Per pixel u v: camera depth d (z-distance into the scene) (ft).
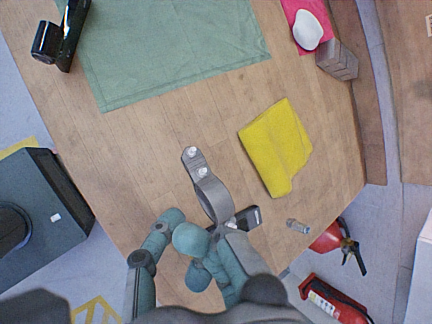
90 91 0.723
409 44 1.026
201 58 0.911
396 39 1.076
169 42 0.834
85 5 0.622
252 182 1.127
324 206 1.479
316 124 1.331
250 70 1.043
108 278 3.508
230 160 1.049
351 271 2.644
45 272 2.975
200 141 0.964
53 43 0.494
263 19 1.046
